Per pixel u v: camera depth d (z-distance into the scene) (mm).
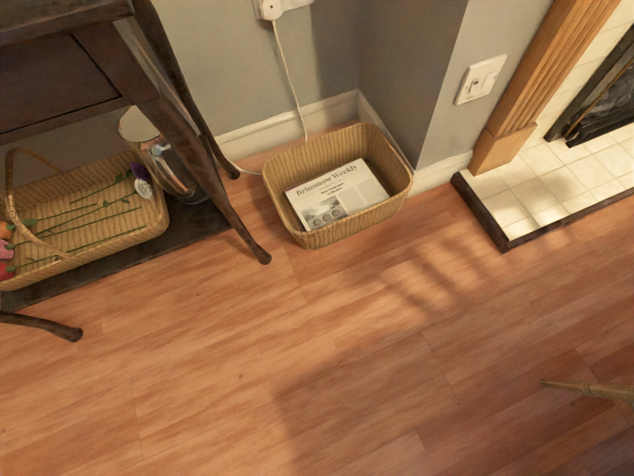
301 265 865
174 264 878
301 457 686
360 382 742
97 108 349
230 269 867
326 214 885
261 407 728
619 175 900
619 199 868
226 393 742
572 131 928
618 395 543
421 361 756
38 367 779
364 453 685
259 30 719
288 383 746
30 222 678
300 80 875
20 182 800
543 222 849
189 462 689
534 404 712
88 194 726
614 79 771
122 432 716
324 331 792
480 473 664
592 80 768
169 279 861
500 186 898
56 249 578
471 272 841
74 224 695
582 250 856
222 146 943
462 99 643
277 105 915
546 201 874
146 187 692
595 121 982
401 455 681
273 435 704
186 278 860
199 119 751
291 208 929
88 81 321
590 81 774
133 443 707
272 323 804
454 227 896
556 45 570
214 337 794
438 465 672
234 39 714
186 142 418
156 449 701
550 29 552
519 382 731
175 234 683
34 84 305
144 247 673
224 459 689
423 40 597
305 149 873
